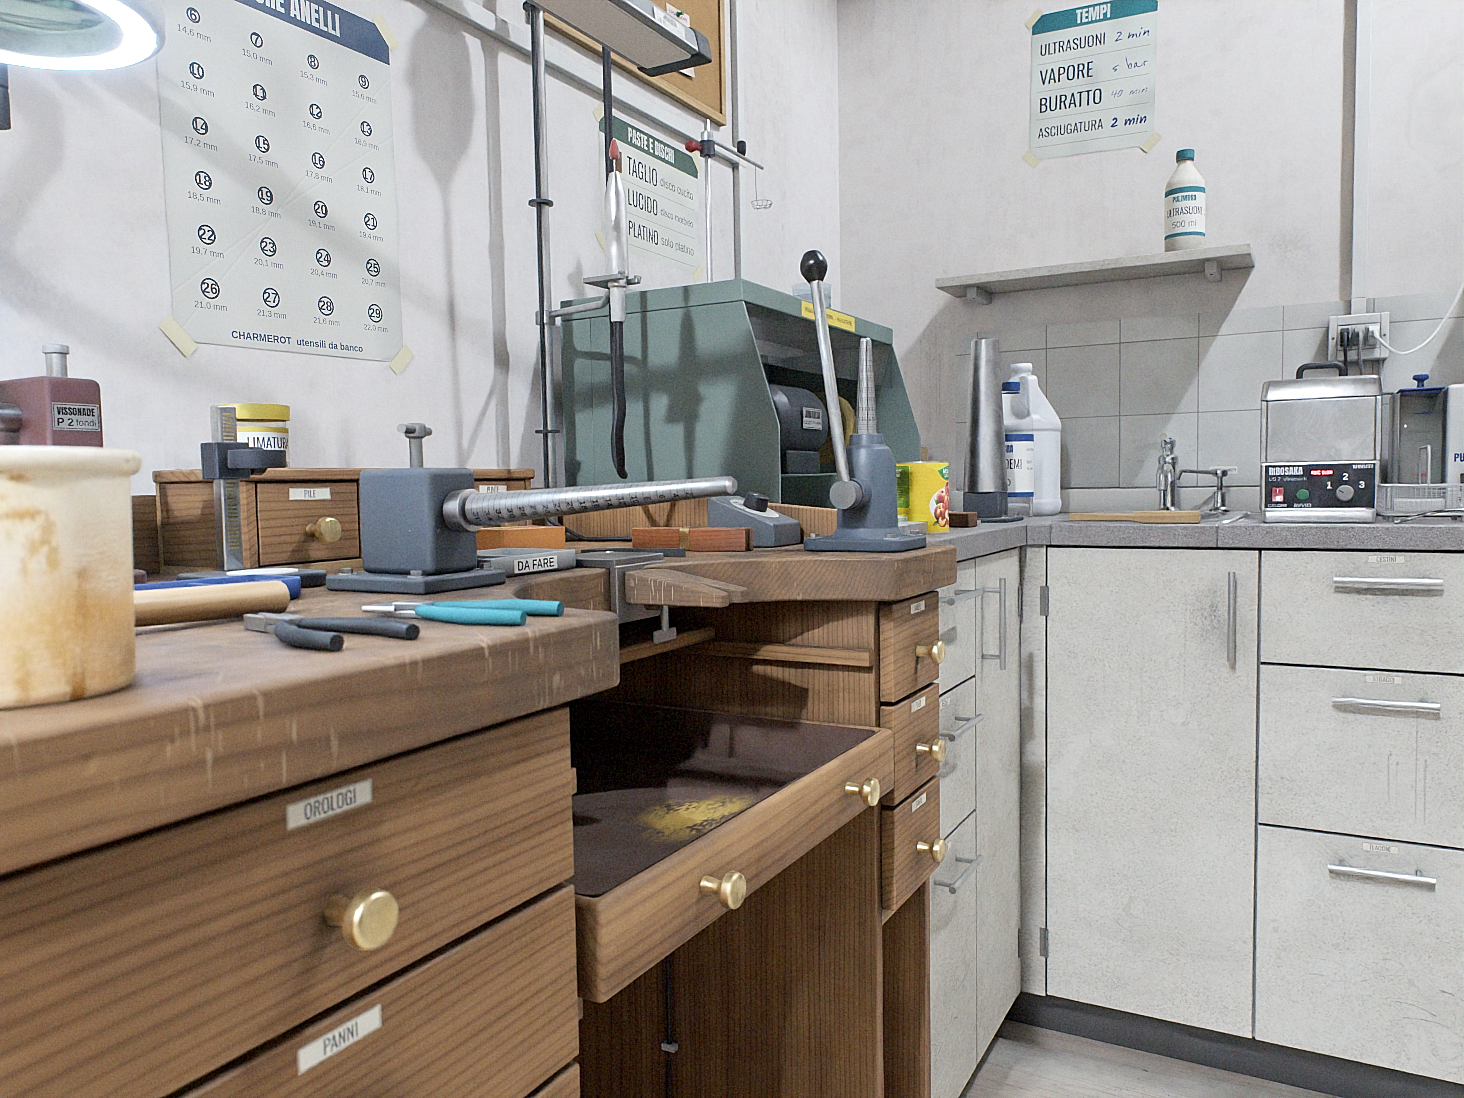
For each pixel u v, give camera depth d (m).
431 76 1.339
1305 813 1.589
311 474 0.987
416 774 0.515
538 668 0.566
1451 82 1.891
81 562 0.389
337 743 0.451
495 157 1.445
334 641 0.497
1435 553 1.489
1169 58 2.111
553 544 1.099
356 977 0.484
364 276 1.250
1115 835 1.726
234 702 0.407
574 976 0.627
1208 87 2.081
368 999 0.491
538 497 0.742
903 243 2.403
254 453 0.811
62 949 0.370
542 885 0.600
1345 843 1.566
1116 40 2.156
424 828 0.520
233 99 1.096
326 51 1.197
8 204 0.911
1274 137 2.031
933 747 1.146
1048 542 1.737
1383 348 1.921
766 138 2.145
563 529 1.108
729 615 1.171
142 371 1.017
